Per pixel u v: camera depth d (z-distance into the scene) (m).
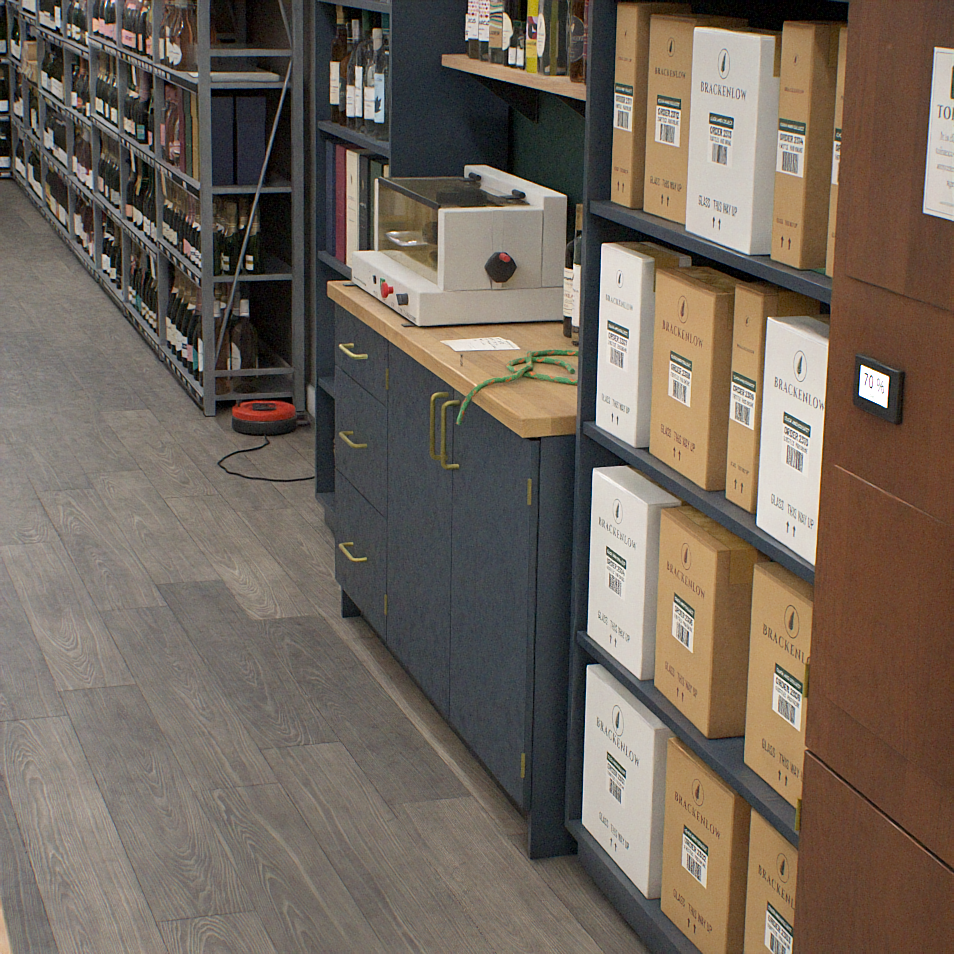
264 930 3.977
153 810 4.499
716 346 3.486
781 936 3.400
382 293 5.095
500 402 4.179
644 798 3.880
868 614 2.819
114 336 9.501
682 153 3.596
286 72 8.199
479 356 4.609
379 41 5.794
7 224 12.816
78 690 5.183
